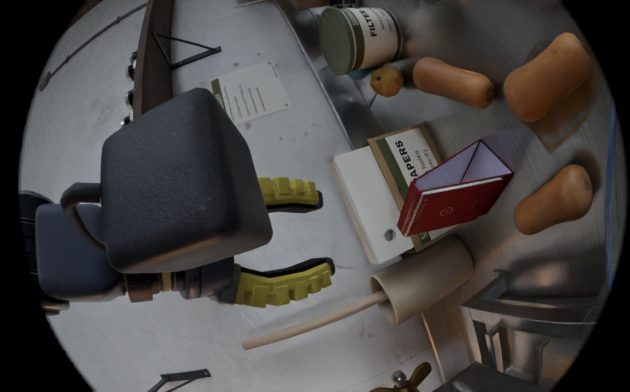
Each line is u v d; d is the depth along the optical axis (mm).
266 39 695
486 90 240
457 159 309
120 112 580
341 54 396
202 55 651
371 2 406
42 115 527
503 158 284
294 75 666
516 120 240
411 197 285
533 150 228
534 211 210
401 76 404
